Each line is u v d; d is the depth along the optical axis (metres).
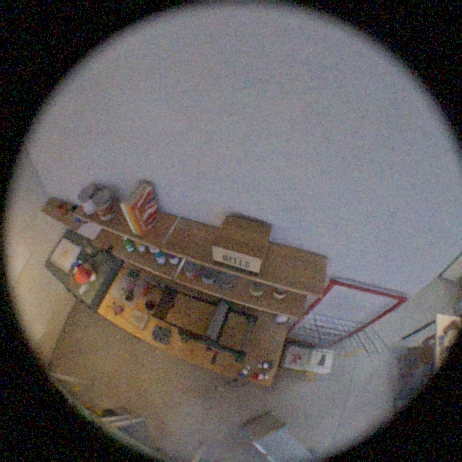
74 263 1.457
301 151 0.611
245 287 1.154
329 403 1.631
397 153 0.479
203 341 1.151
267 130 0.594
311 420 1.518
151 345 2.015
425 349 1.485
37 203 1.384
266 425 1.202
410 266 0.786
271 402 1.692
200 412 1.590
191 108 0.598
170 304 1.419
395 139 0.451
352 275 0.978
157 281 1.657
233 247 0.799
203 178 0.820
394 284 0.920
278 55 0.400
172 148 0.746
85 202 0.965
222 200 0.880
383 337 2.071
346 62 0.350
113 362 1.806
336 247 0.872
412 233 0.658
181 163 0.792
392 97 0.364
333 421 1.472
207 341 1.114
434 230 0.595
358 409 1.518
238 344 1.425
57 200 1.447
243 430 1.476
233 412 1.614
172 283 1.701
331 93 0.438
